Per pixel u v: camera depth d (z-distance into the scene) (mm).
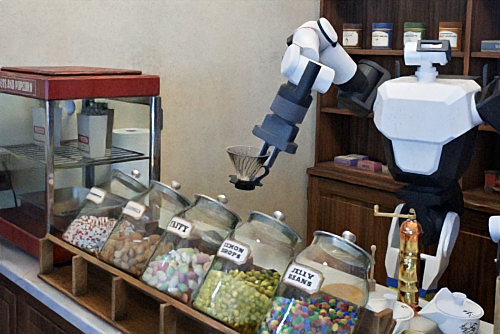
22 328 1587
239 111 2668
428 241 1801
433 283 1792
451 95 1682
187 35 2446
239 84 2655
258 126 1569
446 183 1753
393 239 1857
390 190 2619
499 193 2424
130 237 1373
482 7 2433
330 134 3033
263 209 2818
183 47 2438
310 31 1682
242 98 2673
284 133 1534
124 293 1264
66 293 1397
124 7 2244
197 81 2499
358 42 2903
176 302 1130
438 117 1694
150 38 2330
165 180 2433
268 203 2837
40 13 2034
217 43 2553
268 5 2732
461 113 1680
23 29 2000
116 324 1244
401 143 1780
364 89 1899
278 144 1537
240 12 2624
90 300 1355
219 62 2569
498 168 2576
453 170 1737
